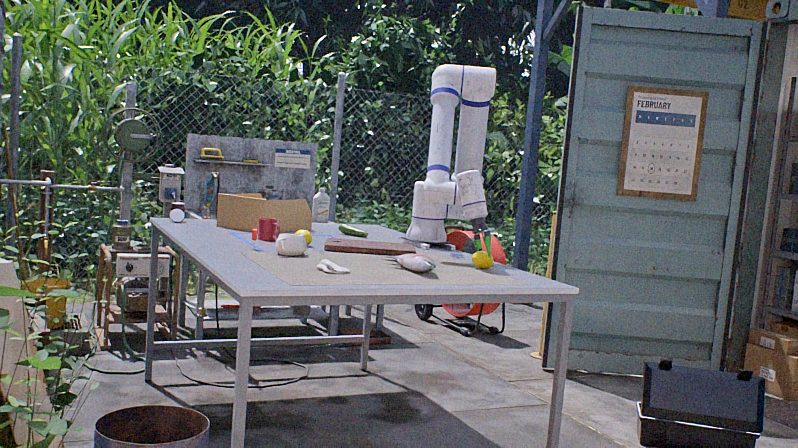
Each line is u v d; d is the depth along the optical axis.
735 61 4.917
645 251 5.039
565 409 4.359
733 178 4.984
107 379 4.235
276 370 4.635
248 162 5.492
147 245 6.217
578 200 5.008
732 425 3.743
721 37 4.936
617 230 5.060
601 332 5.093
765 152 5.082
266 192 5.657
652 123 4.946
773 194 5.213
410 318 6.322
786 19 4.863
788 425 4.393
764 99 5.020
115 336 5.090
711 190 4.998
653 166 4.973
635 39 4.939
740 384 3.775
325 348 5.215
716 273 5.051
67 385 2.582
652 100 4.932
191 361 4.676
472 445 3.717
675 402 3.806
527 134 7.228
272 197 5.680
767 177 5.117
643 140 4.957
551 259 5.078
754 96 4.922
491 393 4.538
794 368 4.828
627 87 4.969
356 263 3.187
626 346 5.136
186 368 4.533
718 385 3.791
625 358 5.102
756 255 5.165
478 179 3.317
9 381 1.890
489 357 5.326
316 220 5.251
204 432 2.560
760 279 5.227
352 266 3.103
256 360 4.792
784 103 5.137
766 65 4.990
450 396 4.422
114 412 2.674
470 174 3.304
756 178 5.078
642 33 4.935
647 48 4.911
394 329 5.904
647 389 3.851
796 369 4.836
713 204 5.007
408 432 3.817
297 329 5.653
